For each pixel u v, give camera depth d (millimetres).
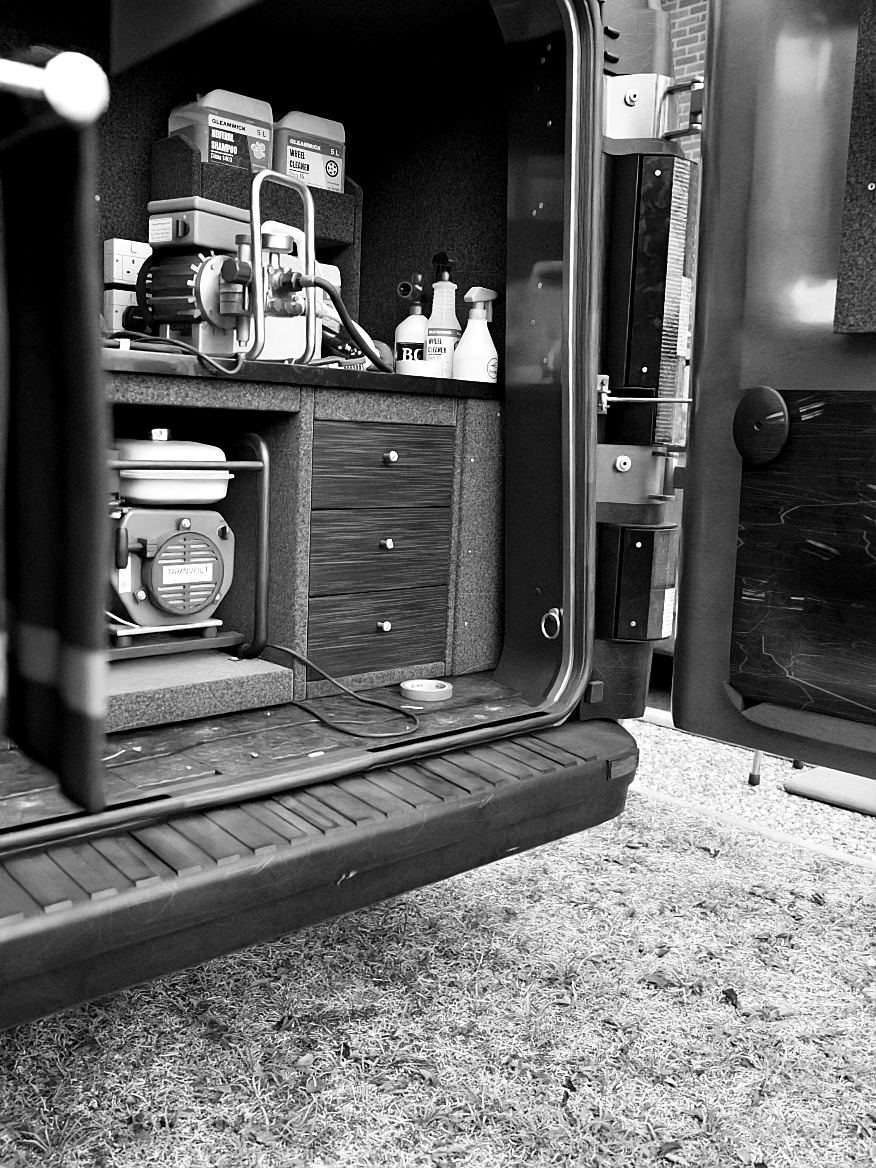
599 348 2027
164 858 1361
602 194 1991
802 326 1724
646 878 2612
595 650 2103
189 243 1908
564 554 2050
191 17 618
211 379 1760
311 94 2452
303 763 1643
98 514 490
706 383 1886
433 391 2079
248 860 1398
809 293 1736
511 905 2453
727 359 1850
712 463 1894
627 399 2005
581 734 2017
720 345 1856
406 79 2392
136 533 1831
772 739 1873
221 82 2292
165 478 1827
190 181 2100
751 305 1781
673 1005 2046
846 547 1710
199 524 1914
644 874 2651
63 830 1347
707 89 1826
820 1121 1684
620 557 2170
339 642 2030
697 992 2078
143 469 1745
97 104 442
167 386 1707
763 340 1773
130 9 674
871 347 1648
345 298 2420
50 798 1436
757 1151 1624
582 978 2092
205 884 1347
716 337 1860
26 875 1281
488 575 2267
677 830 2969
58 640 550
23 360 542
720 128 1808
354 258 2393
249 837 1445
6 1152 1540
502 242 2263
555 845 2822
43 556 551
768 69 1710
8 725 607
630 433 2067
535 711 2014
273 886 1422
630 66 1974
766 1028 1928
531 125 2051
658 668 5058
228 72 2300
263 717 1862
